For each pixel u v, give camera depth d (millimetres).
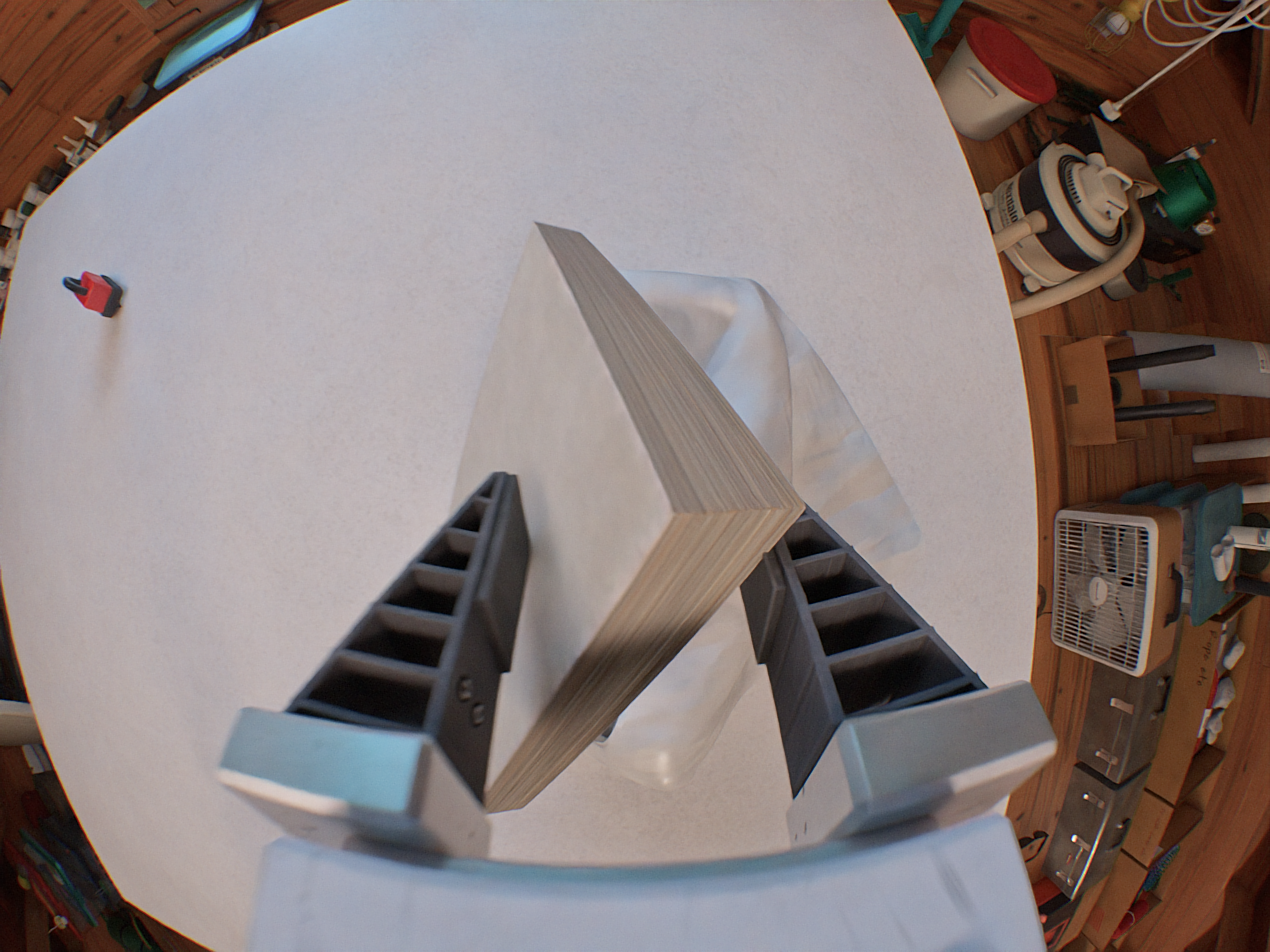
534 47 368
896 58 372
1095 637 924
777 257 373
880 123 372
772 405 281
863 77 372
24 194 584
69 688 367
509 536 90
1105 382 907
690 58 370
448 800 50
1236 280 770
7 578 363
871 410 375
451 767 56
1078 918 917
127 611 368
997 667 378
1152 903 767
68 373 364
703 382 92
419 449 371
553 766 136
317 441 370
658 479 67
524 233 370
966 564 377
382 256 369
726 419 85
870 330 374
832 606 68
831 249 373
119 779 369
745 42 370
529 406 117
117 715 369
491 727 75
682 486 68
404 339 370
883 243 373
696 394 87
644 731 298
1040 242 899
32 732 758
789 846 378
